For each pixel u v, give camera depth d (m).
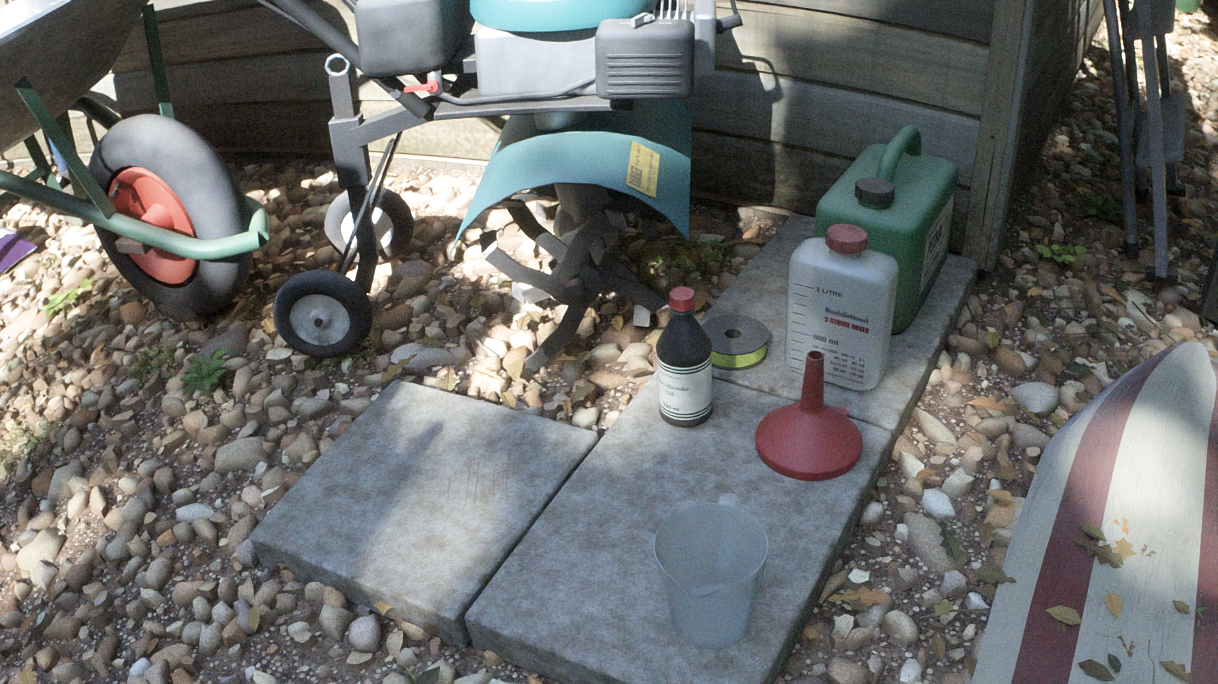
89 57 1.063
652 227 1.434
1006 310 1.326
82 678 1.019
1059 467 1.129
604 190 1.227
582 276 1.171
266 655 1.032
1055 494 1.110
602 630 0.969
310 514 1.073
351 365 1.309
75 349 1.421
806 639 1.022
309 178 1.707
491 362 1.274
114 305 1.482
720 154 1.409
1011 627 0.995
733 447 1.112
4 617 1.057
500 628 0.974
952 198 1.221
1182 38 2.431
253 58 1.550
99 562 1.121
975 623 1.039
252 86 1.609
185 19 1.501
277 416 1.241
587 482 1.085
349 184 1.186
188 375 1.291
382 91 1.531
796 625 0.984
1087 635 0.996
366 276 1.328
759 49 1.227
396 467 1.110
